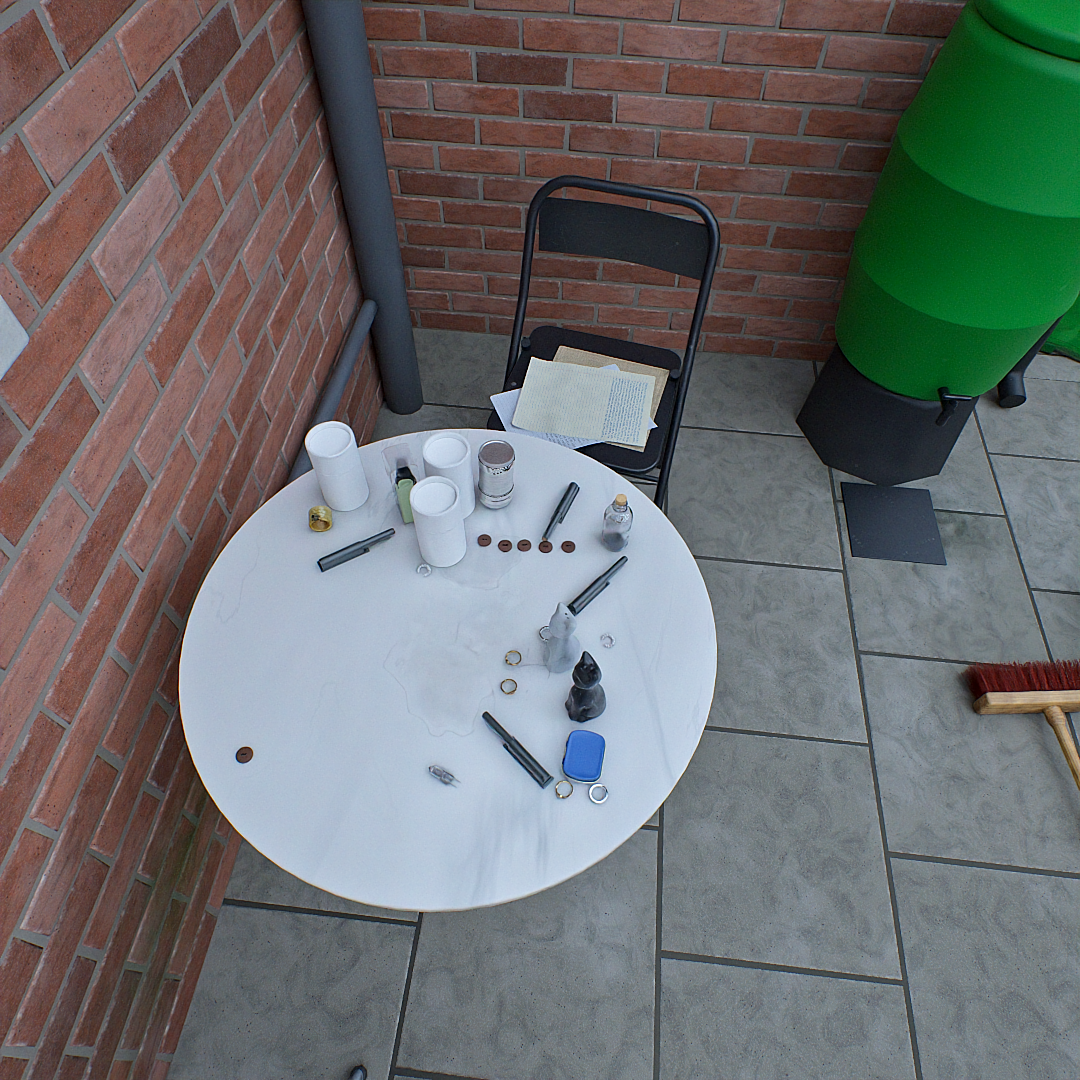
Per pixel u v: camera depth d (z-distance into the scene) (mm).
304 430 1641
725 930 1447
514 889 816
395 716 926
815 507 2038
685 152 1882
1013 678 1736
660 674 964
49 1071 977
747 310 2243
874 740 1668
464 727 919
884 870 1513
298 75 1439
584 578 1045
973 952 1432
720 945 1432
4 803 852
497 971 1401
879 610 1857
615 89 1781
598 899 1474
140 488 1057
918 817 1574
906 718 1698
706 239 1516
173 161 1058
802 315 2236
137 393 1026
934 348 1692
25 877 899
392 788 876
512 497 1124
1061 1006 1384
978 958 1427
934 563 1936
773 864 1516
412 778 883
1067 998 1392
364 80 1481
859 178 1891
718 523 2002
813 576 1913
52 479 879
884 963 1418
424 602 1018
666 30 1671
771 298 2201
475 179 1998
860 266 1733
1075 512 2044
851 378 1952
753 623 1832
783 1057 1332
